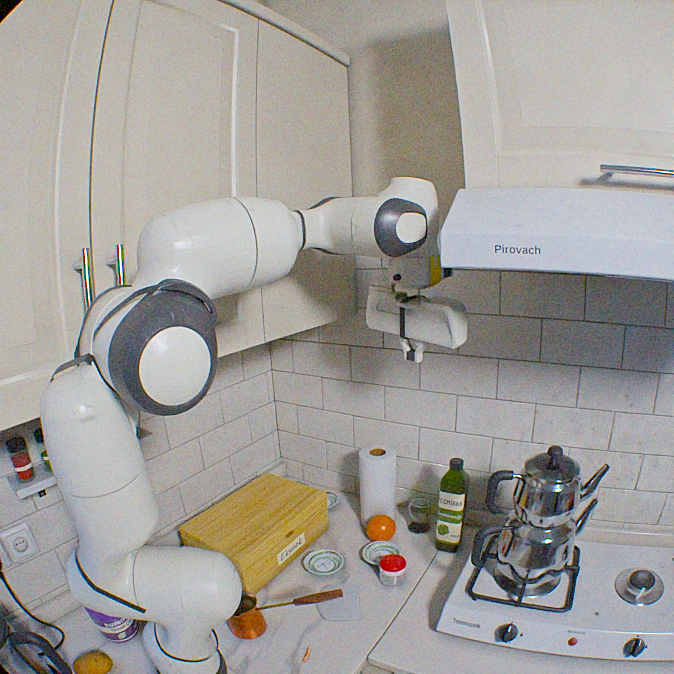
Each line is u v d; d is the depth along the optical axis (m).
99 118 0.442
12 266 0.375
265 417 1.311
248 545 0.832
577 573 0.676
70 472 0.321
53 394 0.319
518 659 0.579
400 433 1.134
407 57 0.887
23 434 0.630
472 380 1.000
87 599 0.379
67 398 0.319
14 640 0.363
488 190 0.549
